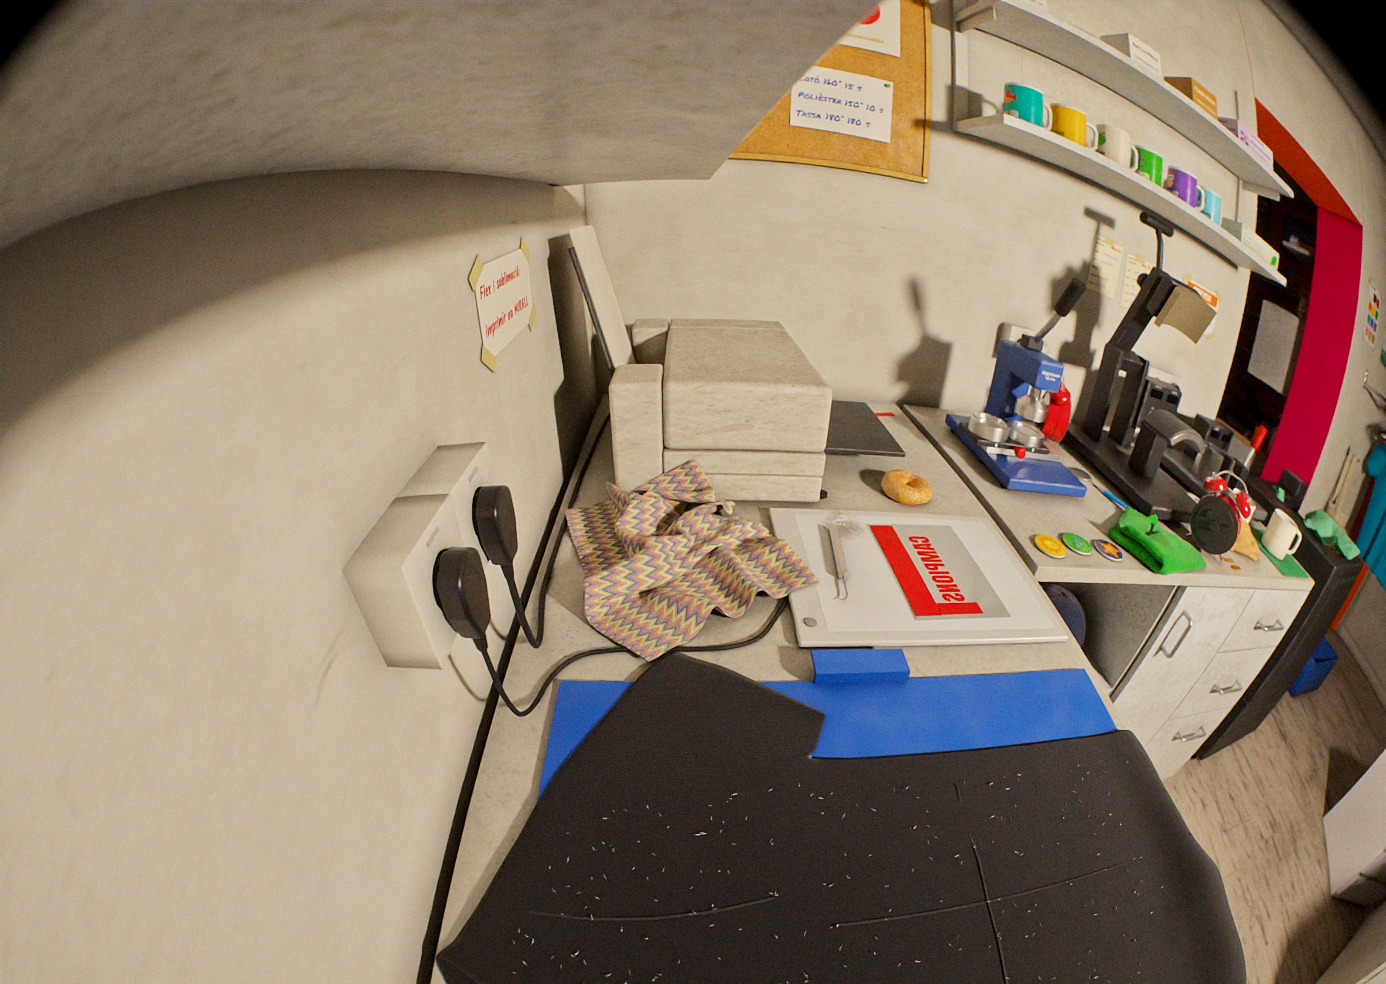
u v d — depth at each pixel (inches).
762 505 30.81
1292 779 42.21
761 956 12.61
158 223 3.93
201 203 4.64
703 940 13.04
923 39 22.99
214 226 5.16
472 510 14.89
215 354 6.16
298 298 8.05
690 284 39.93
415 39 2.56
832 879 14.26
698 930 13.28
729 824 15.85
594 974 12.24
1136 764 15.65
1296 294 55.47
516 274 21.58
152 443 5.15
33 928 2.00
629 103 6.59
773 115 29.75
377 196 9.82
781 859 14.88
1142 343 37.70
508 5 2.33
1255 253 20.80
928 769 16.98
